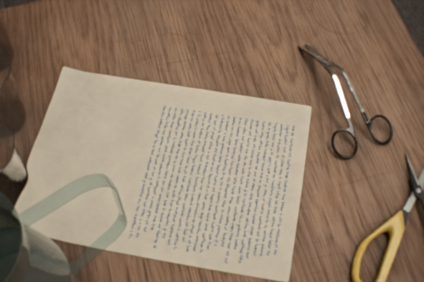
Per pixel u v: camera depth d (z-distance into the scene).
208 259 0.593
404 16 1.761
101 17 0.754
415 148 0.657
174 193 0.630
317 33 0.740
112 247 0.599
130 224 0.612
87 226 0.610
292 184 0.633
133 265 0.590
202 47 0.728
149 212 0.619
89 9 0.761
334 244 0.601
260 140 0.662
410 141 0.662
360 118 0.677
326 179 0.638
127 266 0.590
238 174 0.640
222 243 0.602
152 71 0.710
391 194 0.629
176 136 0.664
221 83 0.701
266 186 0.632
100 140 0.662
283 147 0.657
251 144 0.659
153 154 0.653
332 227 0.610
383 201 0.625
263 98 0.691
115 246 0.600
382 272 0.570
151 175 0.640
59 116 0.678
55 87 0.699
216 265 0.590
